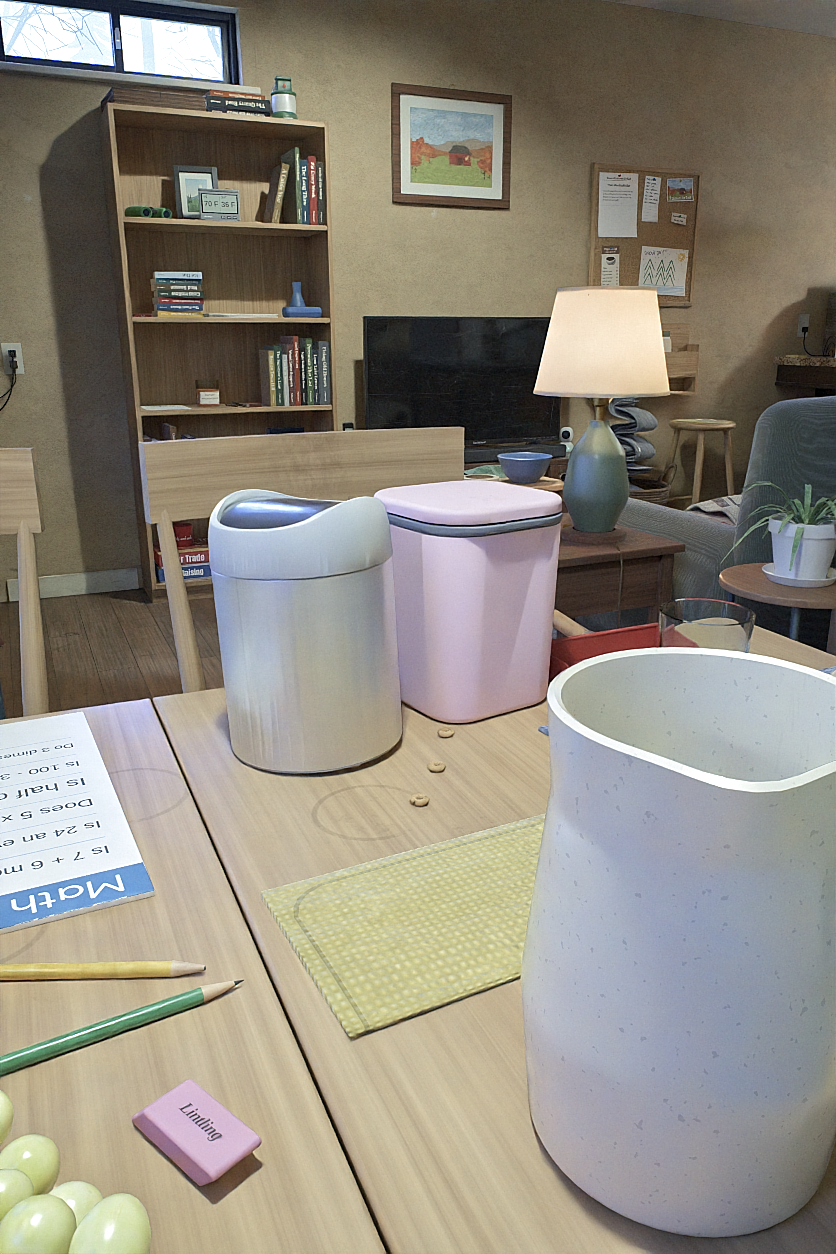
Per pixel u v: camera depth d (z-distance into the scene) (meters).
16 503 1.013
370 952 0.449
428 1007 0.416
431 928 0.469
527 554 0.704
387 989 0.425
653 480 4.754
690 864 0.273
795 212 4.862
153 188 3.627
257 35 3.639
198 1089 0.358
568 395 1.996
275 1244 0.310
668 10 4.279
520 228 4.285
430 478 1.228
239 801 0.604
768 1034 0.282
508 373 4.251
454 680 0.707
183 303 3.594
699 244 4.685
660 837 0.274
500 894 0.498
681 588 2.248
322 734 0.627
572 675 0.335
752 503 2.032
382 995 0.421
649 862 0.279
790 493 2.007
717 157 4.591
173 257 3.723
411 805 0.598
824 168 4.859
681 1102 0.288
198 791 0.617
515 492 0.738
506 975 0.437
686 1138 0.293
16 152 3.429
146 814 0.588
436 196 4.068
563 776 0.302
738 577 1.845
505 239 4.271
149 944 0.462
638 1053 0.291
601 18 4.168
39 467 3.750
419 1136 0.351
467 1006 0.419
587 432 2.124
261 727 0.632
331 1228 0.315
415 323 4.013
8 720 0.731
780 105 4.653
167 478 1.073
